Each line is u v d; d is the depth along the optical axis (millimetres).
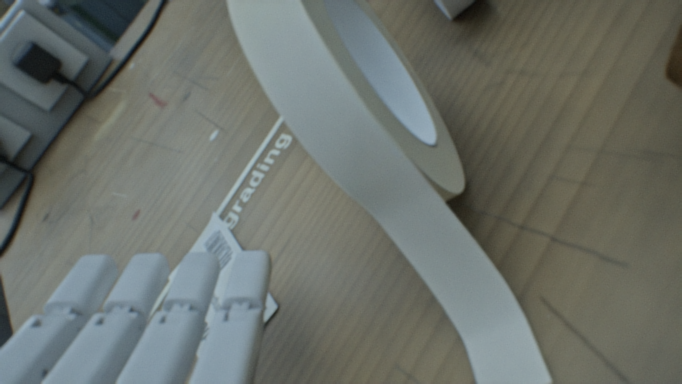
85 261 194
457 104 212
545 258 153
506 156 182
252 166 295
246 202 279
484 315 152
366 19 190
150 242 329
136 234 349
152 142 422
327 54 123
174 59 504
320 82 125
